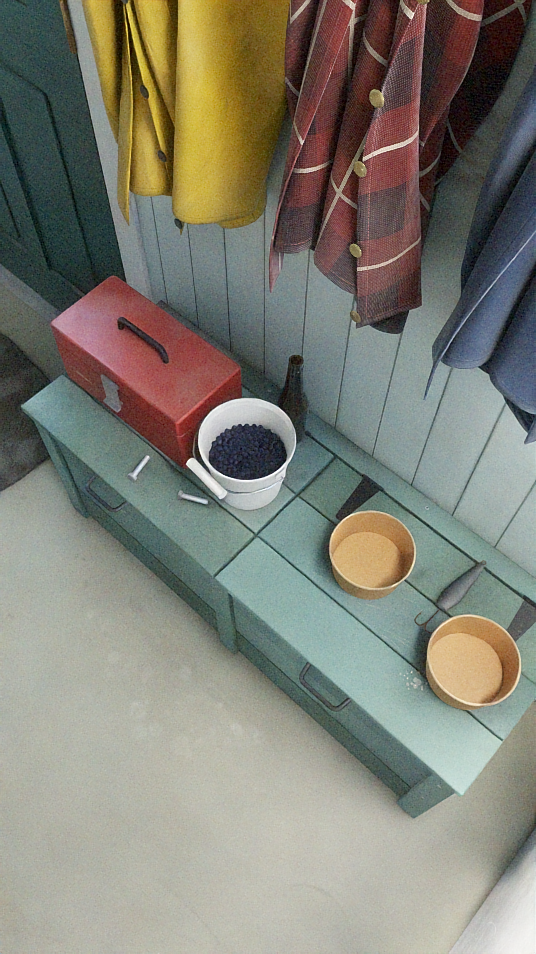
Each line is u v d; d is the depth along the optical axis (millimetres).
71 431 1551
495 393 1143
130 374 1414
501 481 1280
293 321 1400
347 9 683
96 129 1406
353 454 1525
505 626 1356
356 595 1371
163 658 1796
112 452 1527
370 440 1491
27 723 1725
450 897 1560
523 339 777
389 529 1404
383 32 690
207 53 898
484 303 775
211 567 1410
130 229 1573
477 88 804
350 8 680
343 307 1265
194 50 886
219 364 1424
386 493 1486
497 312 781
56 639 1818
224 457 1409
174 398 1388
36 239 2002
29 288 2285
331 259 898
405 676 1314
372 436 1475
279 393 1596
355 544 1422
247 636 1632
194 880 1575
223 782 1666
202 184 1026
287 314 1398
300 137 798
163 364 1425
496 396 1146
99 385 1511
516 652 1259
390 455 1475
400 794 1611
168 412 1374
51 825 1625
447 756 1252
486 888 1568
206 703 1747
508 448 1208
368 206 820
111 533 1919
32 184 1807
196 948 1518
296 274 1296
